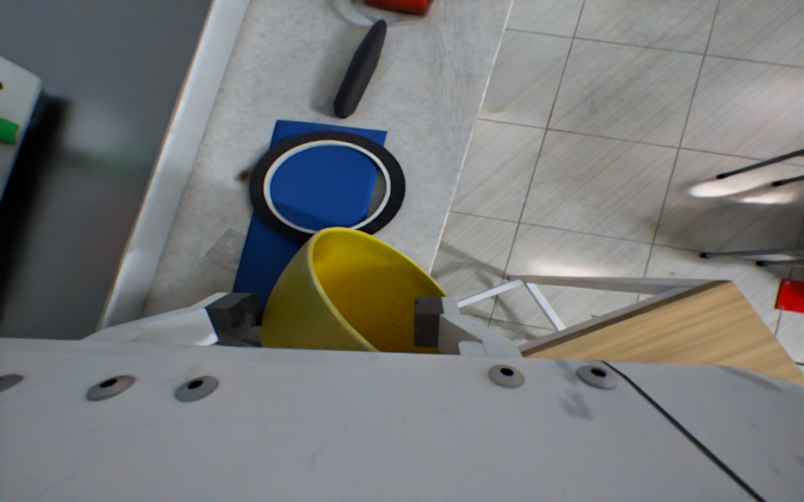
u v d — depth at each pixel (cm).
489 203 98.0
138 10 16.9
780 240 93.6
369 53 17.1
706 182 95.5
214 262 18.4
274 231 18.2
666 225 95.3
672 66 98.1
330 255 14.8
